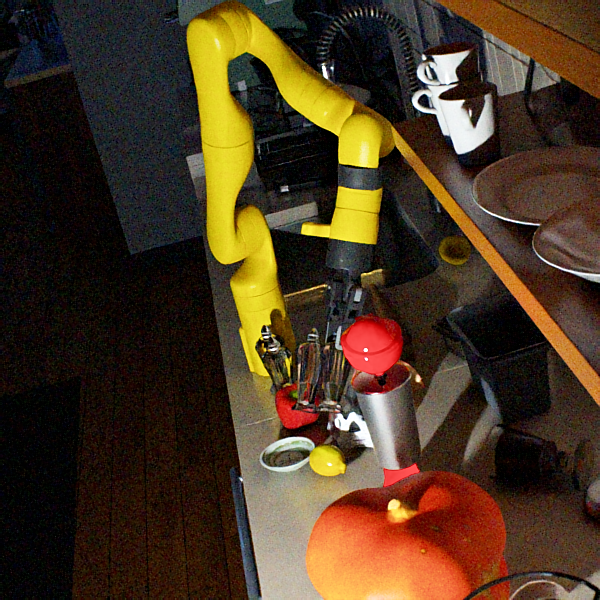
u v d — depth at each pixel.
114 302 5.216
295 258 3.198
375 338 1.610
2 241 6.441
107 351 4.747
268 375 2.291
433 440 1.939
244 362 2.371
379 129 1.803
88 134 5.870
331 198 3.156
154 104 5.190
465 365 2.146
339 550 1.416
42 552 3.491
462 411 2.001
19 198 7.159
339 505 1.473
